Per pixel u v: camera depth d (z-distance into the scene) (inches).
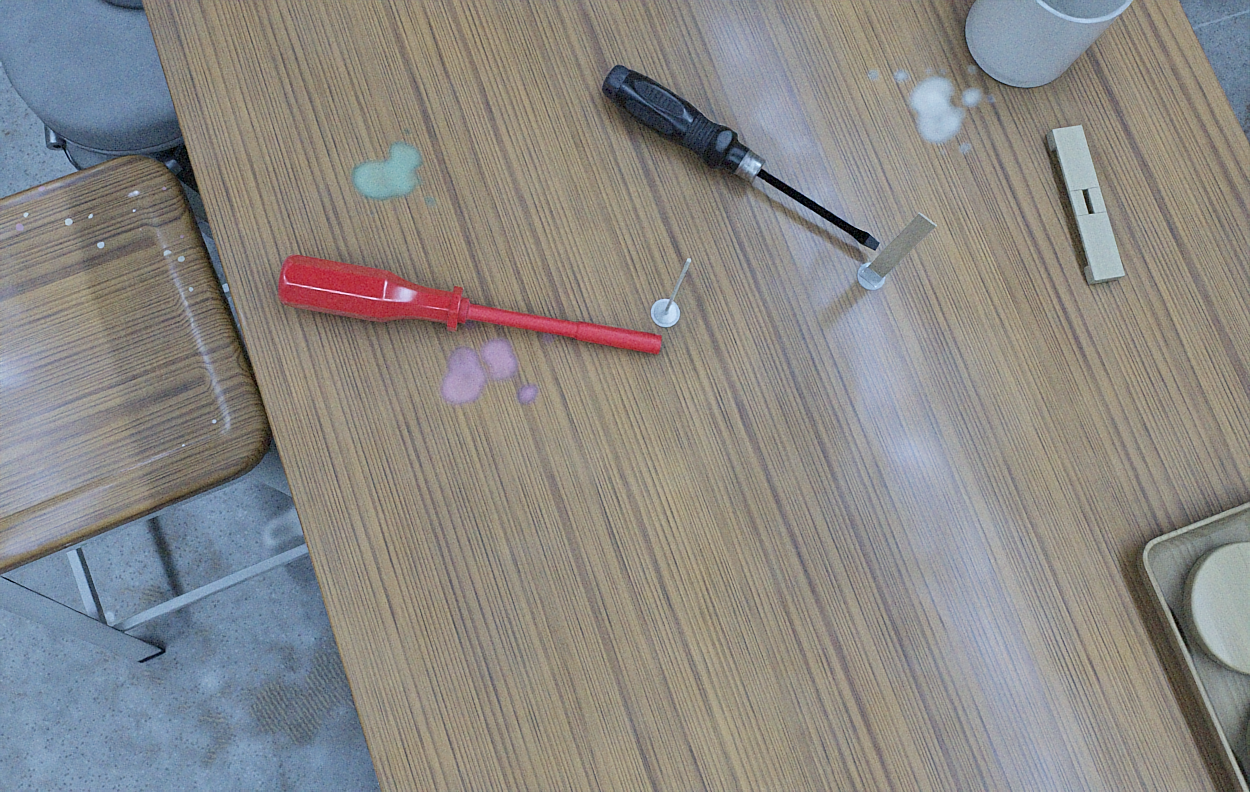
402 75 29.94
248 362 38.53
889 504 28.43
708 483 28.19
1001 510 28.62
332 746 60.23
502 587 27.24
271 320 28.23
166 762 59.42
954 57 31.33
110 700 59.87
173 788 59.17
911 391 29.12
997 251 30.16
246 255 28.54
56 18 57.07
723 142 29.03
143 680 60.22
